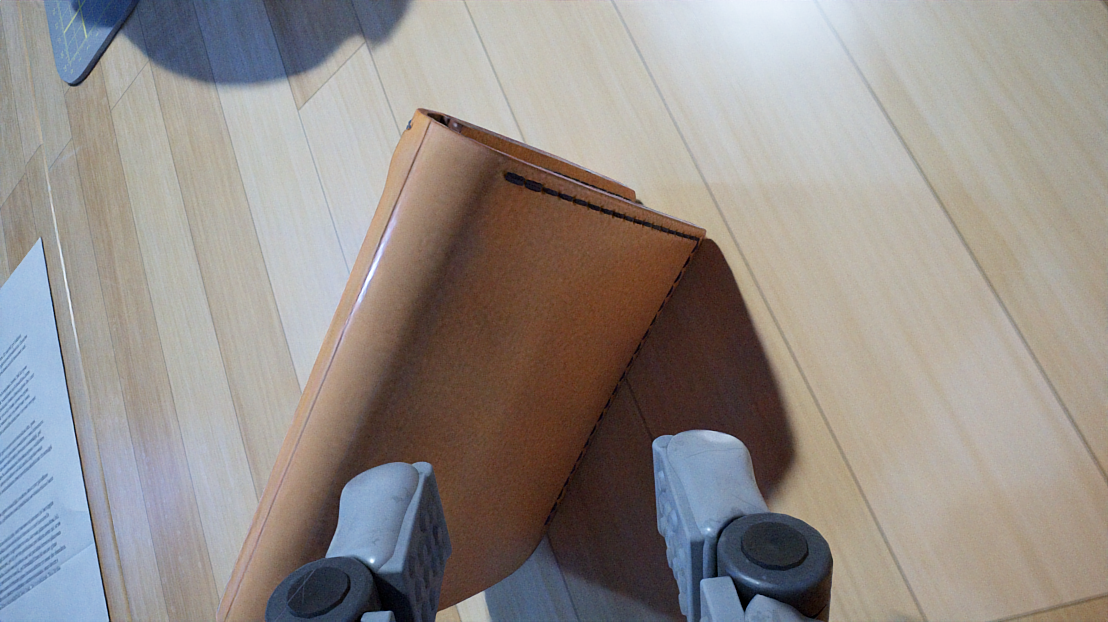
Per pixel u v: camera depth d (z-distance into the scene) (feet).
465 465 0.444
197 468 0.936
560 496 0.597
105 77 1.136
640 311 0.517
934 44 0.467
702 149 0.556
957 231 0.455
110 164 1.112
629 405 0.583
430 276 0.358
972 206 0.451
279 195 0.860
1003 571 0.433
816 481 0.498
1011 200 0.439
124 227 1.077
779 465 0.513
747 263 0.532
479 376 0.409
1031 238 0.433
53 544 1.164
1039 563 0.423
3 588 1.276
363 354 0.367
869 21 0.491
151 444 1.005
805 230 0.510
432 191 0.345
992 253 0.444
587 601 0.597
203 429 0.932
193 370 0.951
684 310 0.559
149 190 1.038
